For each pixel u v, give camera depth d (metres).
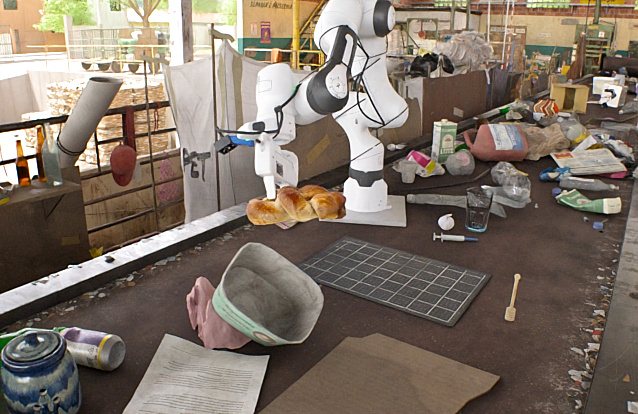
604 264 1.343
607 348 0.908
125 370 0.895
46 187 2.369
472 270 1.304
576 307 1.123
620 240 1.509
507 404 0.819
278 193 1.115
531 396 0.837
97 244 6.097
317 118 1.182
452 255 1.401
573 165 2.279
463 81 3.450
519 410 0.804
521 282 1.245
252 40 13.543
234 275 1.010
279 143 1.167
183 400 0.814
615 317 1.014
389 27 1.382
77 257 2.805
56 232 2.667
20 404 0.712
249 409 0.803
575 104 4.377
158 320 1.061
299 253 1.405
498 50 12.629
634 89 6.987
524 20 18.595
